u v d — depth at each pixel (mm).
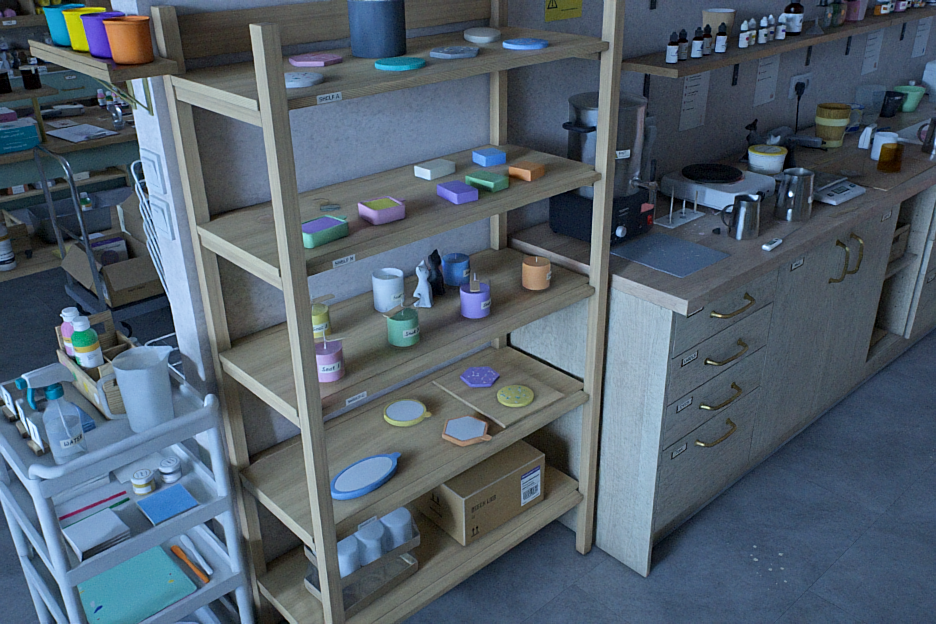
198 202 1710
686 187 2467
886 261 2927
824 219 2488
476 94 2173
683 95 2794
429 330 1935
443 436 2098
